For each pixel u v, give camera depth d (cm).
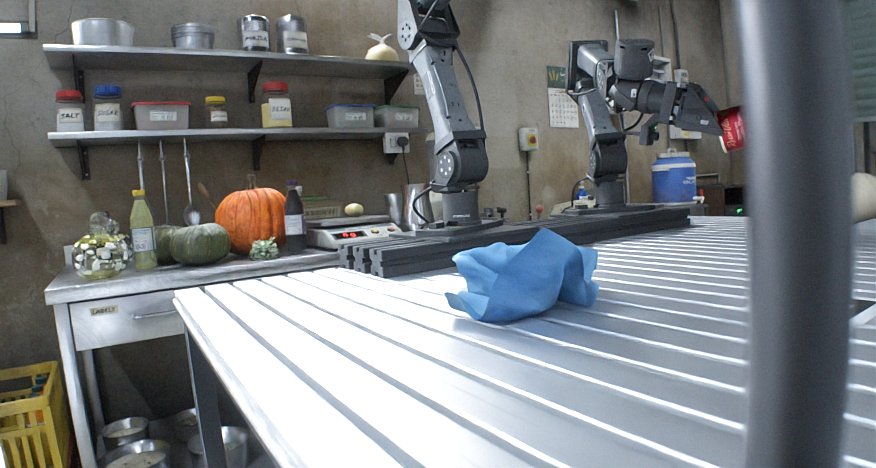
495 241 82.6
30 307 168.3
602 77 96.3
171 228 156.5
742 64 8.5
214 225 149.0
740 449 20.7
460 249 78.9
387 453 23.5
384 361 36.7
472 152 84.1
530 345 38.0
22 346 166.7
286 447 25.9
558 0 311.4
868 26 328.2
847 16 339.7
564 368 32.7
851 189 7.6
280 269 150.5
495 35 283.6
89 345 123.2
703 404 25.5
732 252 72.3
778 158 7.9
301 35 203.3
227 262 152.1
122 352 185.9
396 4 248.6
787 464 8.1
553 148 310.1
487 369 33.7
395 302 56.1
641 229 104.0
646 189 364.3
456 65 269.3
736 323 39.1
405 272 73.6
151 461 144.5
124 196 185.8
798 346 7.9
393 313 51.7
